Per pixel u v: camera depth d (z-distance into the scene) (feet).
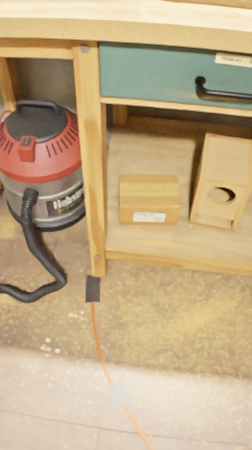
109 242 3.807
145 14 1.914
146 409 3.442
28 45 2.243
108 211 4.025
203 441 3.248
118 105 4.550
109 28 1.925
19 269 4.350
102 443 3.277
